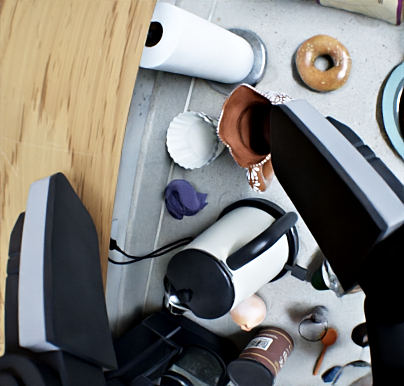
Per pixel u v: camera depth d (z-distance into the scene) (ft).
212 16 1.835
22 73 0.196
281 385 2.123
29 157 0.238
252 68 1.737
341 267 0.171
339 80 1.414
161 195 2.321
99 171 0.322
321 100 1.593
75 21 0.212
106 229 0.371
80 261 0.176
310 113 0.183
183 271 1.423
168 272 1.498
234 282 1.339
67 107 0.252
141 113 1.864
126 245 2.254
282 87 1.704
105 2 0.225
